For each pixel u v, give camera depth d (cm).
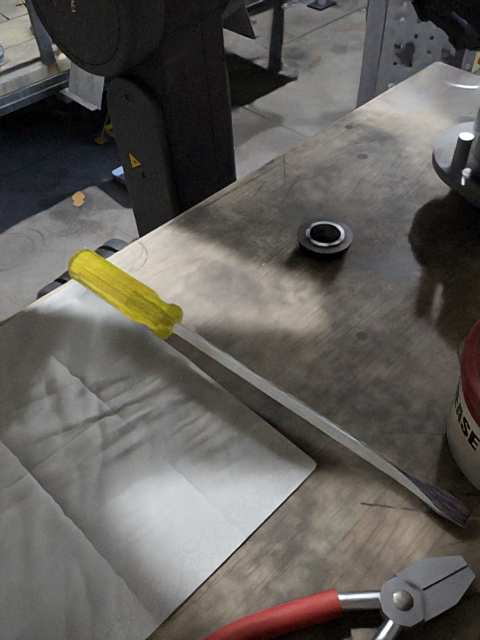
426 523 34.0
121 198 207.9
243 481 36.0
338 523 34.1
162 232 52.7
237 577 32.3
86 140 235.2
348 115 65.7
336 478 36.1
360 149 60.9
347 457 37.0
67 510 35.1
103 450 37.8
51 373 42.1
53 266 184.6
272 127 237.5
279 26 306.1
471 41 40.4
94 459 37.3
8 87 166.8
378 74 178.2
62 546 33.6
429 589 30.5
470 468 34.8
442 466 36.4
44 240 193.5
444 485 35.5
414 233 51.5
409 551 32.9
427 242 50.7
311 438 38.0
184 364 42.2
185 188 71.8
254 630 29.3
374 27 168.5
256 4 216.9
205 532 33.9
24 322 45.6
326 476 36.2
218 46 66.0
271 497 35.2
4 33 188.4
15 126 244.6
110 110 68.3
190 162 70.5
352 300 46.3
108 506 35.2
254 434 38.2
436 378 40.9
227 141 74.8
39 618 31.1
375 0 163.3
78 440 38.2
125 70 58.6
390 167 58.5
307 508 34.8
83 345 43.8
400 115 65.3
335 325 44.5
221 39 66.0
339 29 301.1
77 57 60.6
